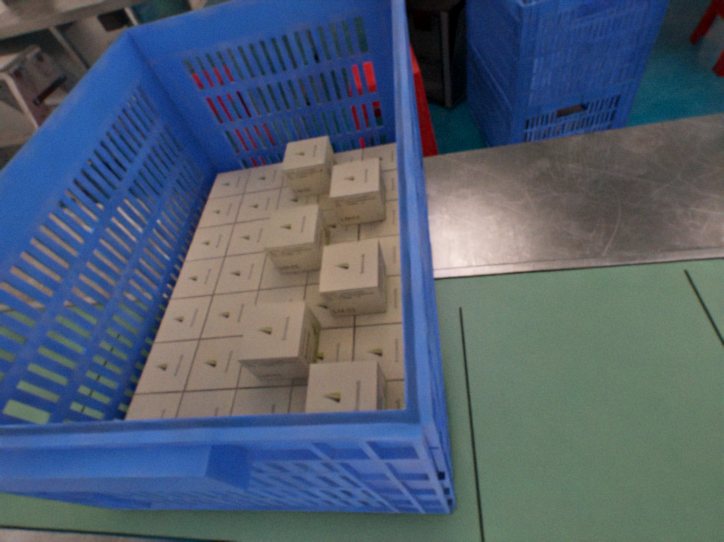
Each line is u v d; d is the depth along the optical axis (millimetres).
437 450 179
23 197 366
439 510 355
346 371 344
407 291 183
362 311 430
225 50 538
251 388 414
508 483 369
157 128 557
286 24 508
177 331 483
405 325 173
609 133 605
